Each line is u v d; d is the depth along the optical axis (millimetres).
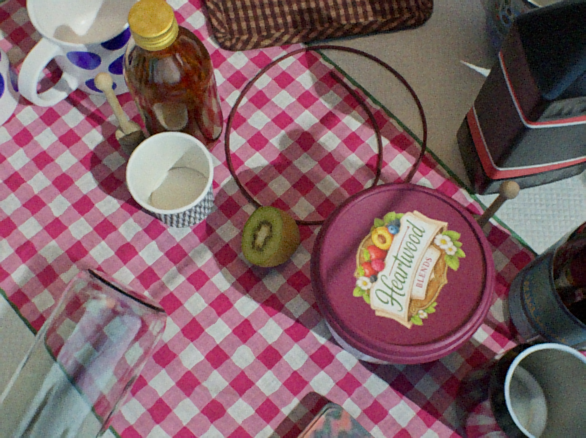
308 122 580
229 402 508
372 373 515
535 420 503
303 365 517
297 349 521
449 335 410
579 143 481
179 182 553
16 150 570
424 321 415
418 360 415
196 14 613
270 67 594
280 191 560
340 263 426
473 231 433
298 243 523
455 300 419
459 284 423
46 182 561
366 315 416
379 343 408
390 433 502
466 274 425
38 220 551
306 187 561
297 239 518
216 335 523
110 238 546
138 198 492
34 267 539
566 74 394
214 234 548
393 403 509
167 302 531
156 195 550
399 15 609
